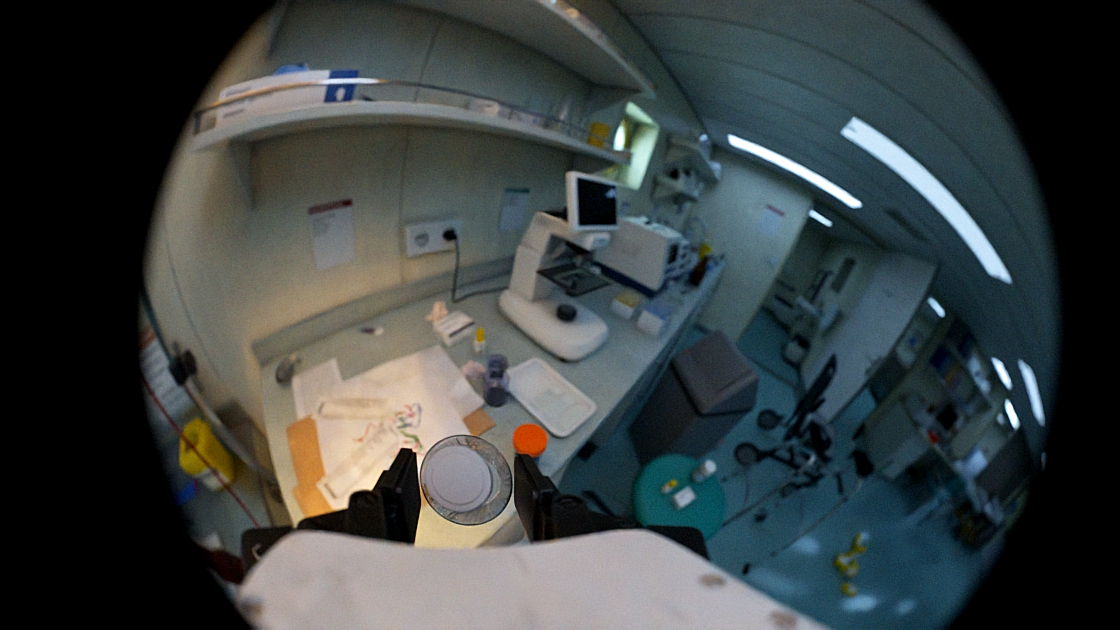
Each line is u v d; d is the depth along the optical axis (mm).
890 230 1203
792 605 624
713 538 1052
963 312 849
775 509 1241
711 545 1014
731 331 2843
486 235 764
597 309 892
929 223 609
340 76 118
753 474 1479
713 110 1264
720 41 508
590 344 644
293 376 292
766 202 2154
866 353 1422
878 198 948
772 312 4772
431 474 75
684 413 1099
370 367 416
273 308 263
